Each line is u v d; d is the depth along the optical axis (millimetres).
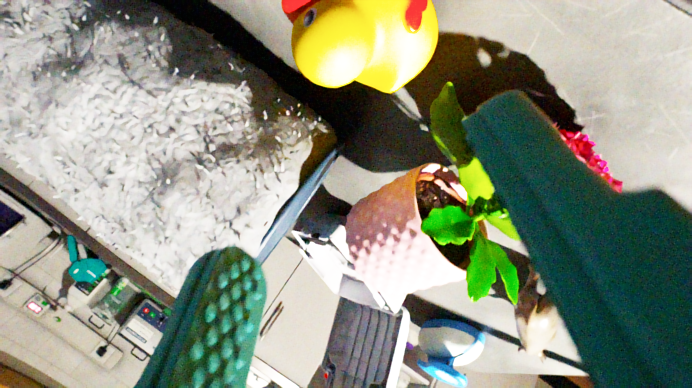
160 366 65
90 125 261
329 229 435
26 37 260
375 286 299
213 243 260
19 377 1766
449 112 260
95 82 257
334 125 377
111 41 268
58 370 1850
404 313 497
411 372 1883
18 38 258
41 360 1845
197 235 261
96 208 284
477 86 265
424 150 338
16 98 261
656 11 183
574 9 200
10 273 1901
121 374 1928
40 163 278
